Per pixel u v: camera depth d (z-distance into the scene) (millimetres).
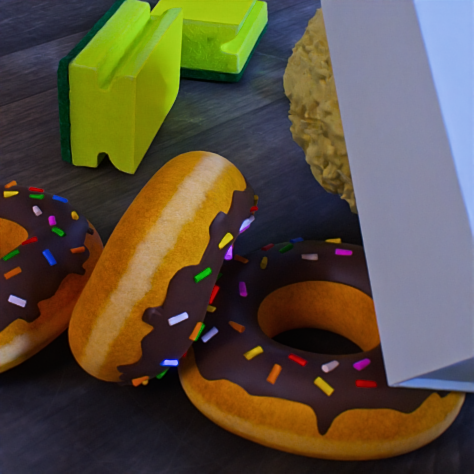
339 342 329
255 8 593
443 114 256
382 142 281
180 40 502
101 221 406
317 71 369
